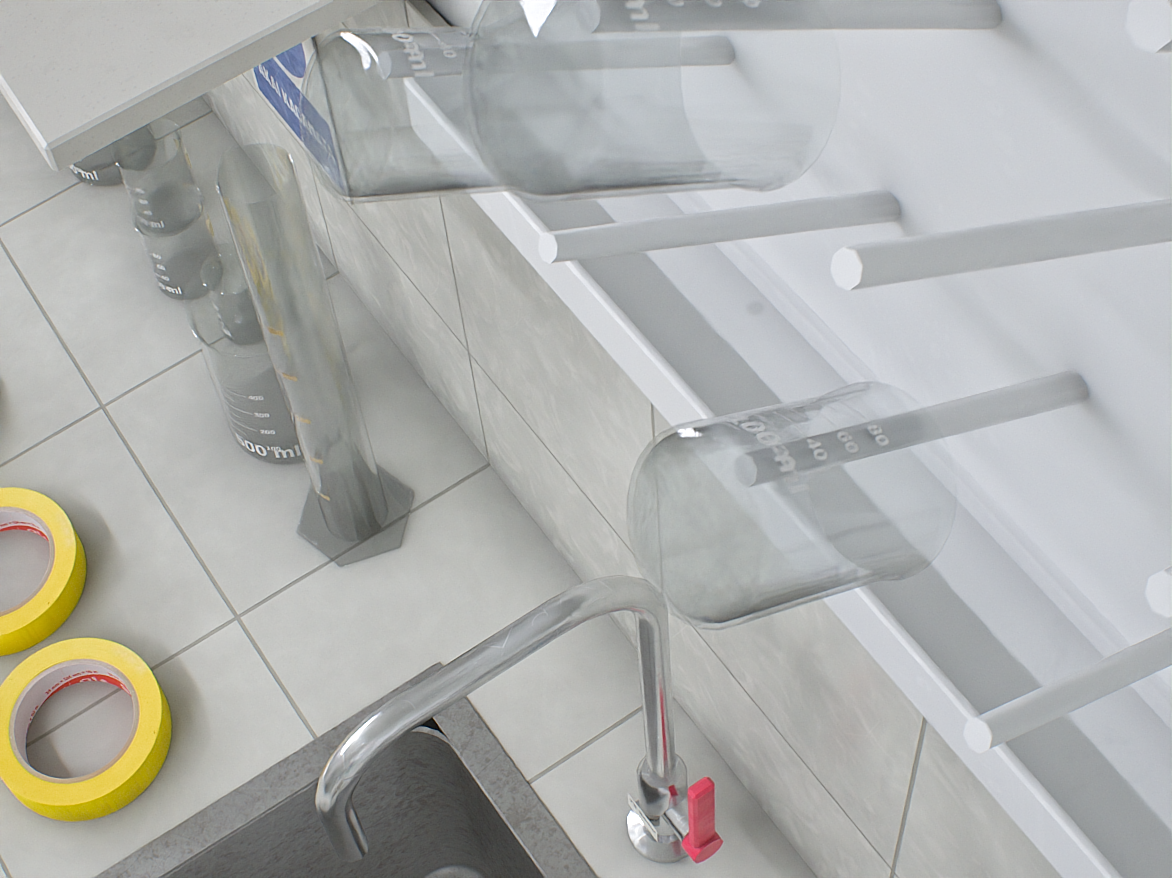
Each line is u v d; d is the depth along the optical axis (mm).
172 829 1086
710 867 1056
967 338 576
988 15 468
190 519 1209
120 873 1072
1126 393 512
